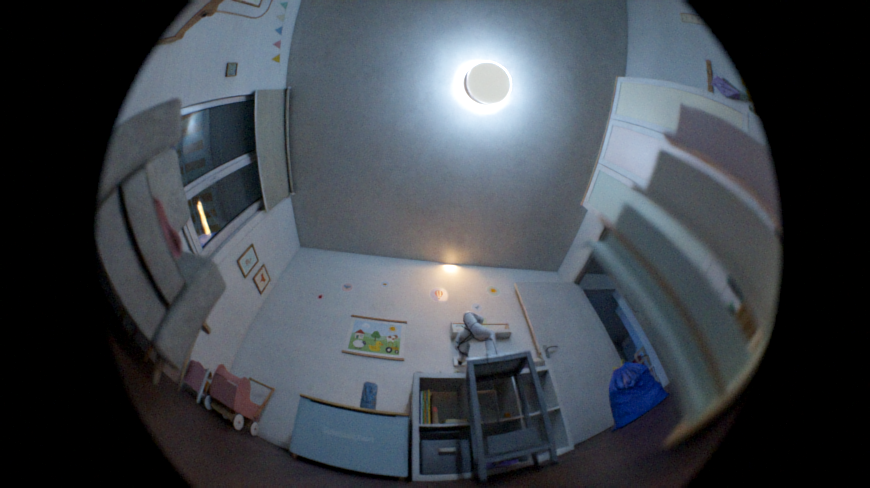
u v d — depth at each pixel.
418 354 1.797
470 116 1.915
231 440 0.267
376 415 0.984
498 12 1.223
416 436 0.943
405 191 2.359
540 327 2.035
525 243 2.816
